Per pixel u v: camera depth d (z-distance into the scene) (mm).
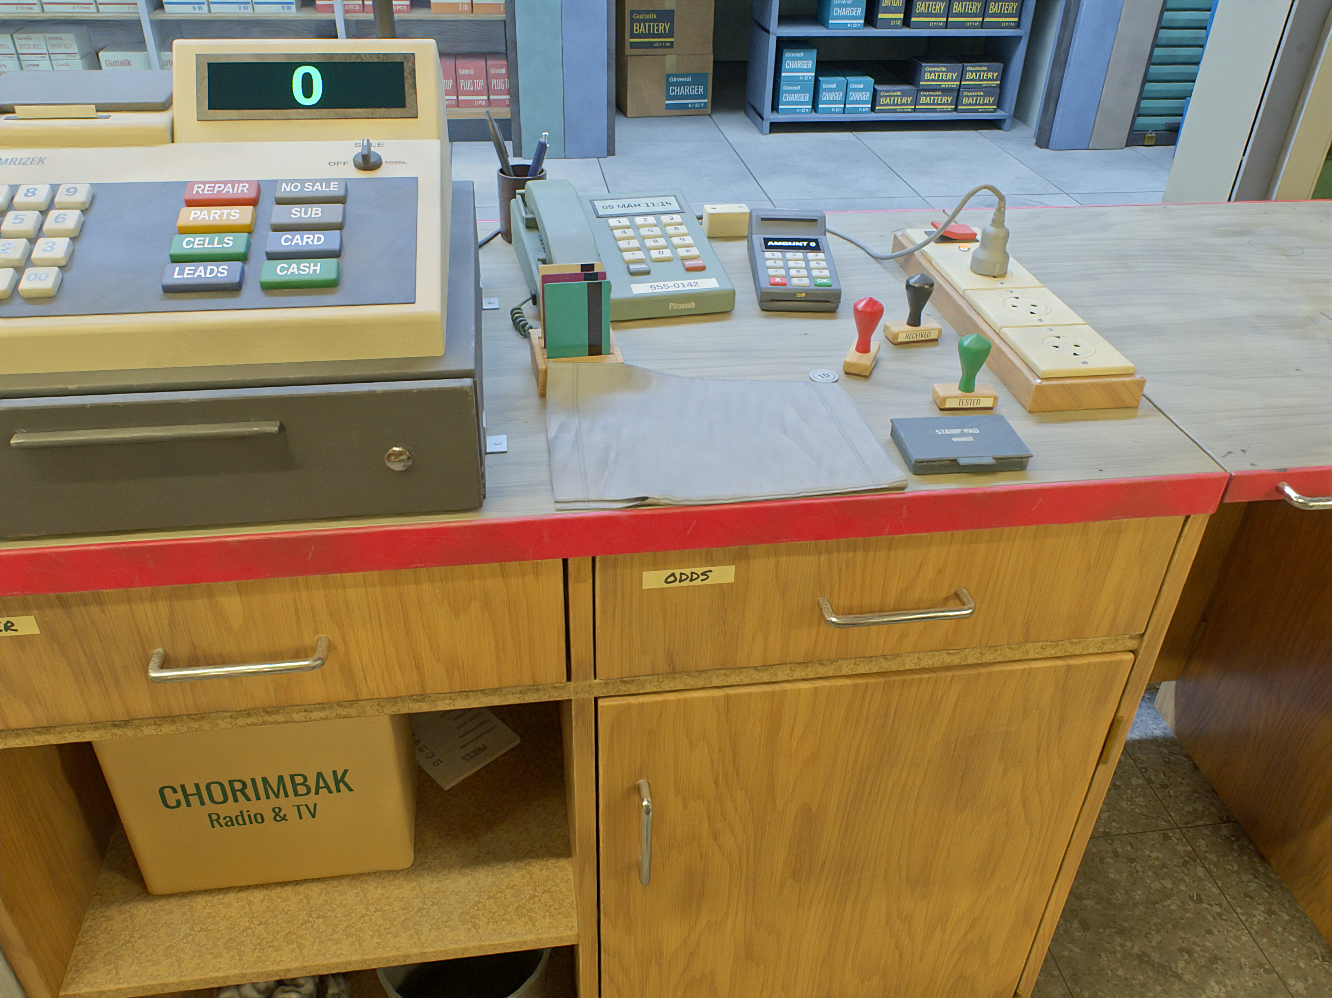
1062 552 851
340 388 689
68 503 701
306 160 820
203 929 1037
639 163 4572
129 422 676
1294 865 1587
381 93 853
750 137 4960
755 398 898
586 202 1145
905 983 1167
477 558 761
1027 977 1197
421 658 812
